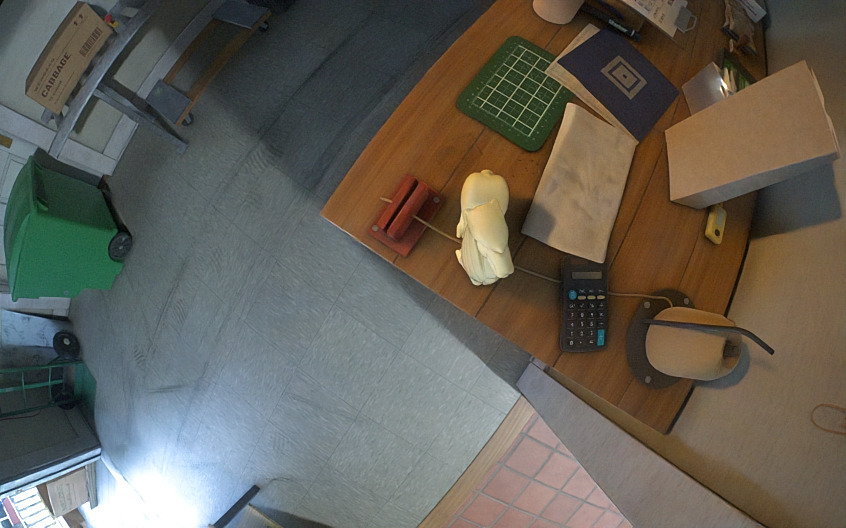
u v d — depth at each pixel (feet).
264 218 4.233
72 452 2.797
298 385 4.078
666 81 1.473
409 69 4.420
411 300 4.183
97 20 1.432
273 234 4.219
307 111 4.355
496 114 1.428
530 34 1.483
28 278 1.893
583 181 1.392
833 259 0.762
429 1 4.540
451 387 4.111
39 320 2.952
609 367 1.366
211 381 4.047
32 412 2.241
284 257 4.199
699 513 0.828
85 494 3.156
